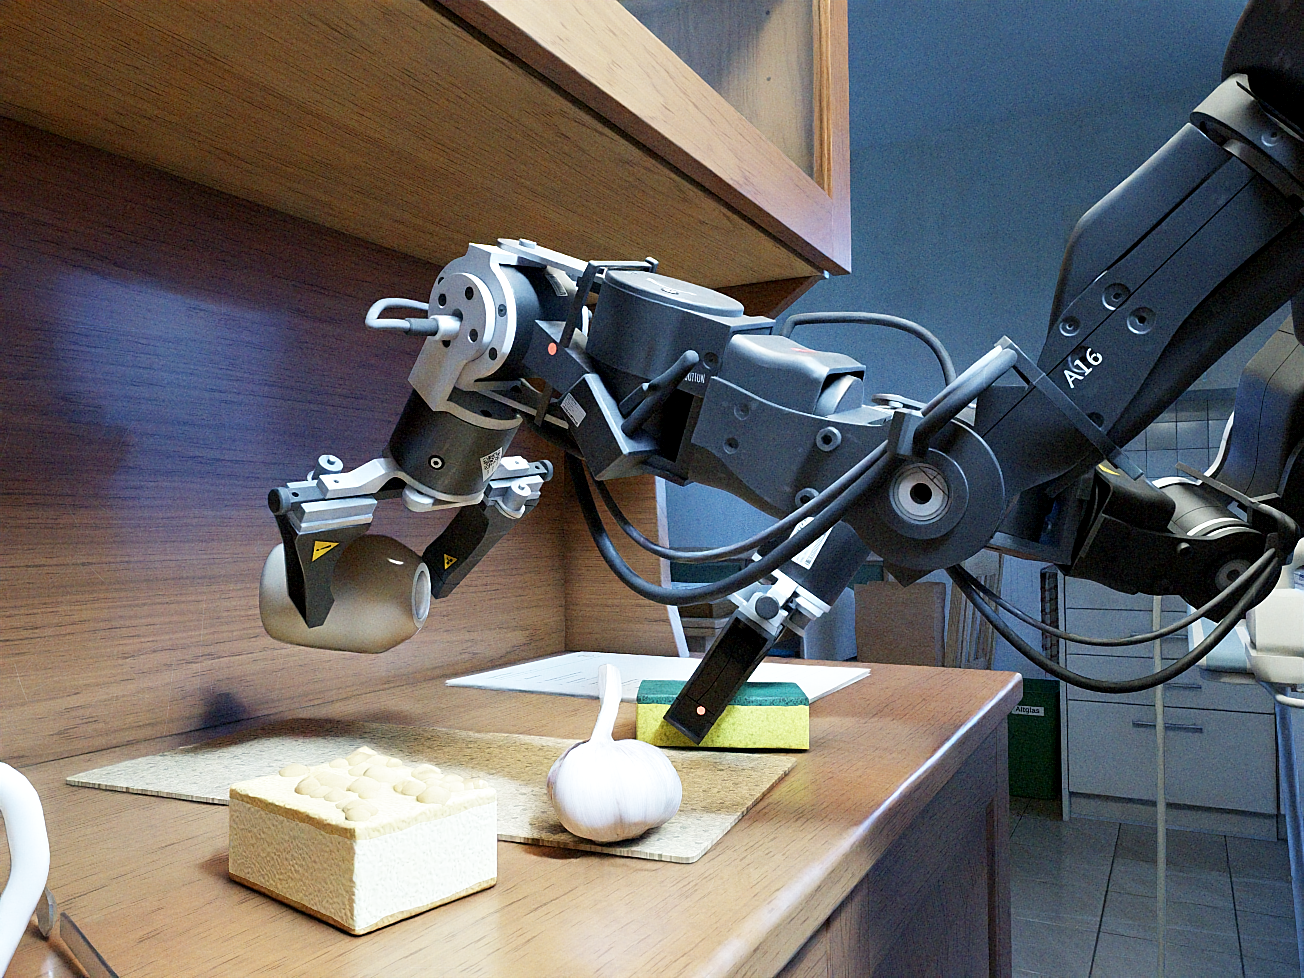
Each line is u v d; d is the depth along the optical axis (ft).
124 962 0.992
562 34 1.614
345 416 2.517
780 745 1.869
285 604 1.810
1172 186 1.094
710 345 1.342
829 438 1.238
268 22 1.469
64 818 1.483
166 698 2.057
